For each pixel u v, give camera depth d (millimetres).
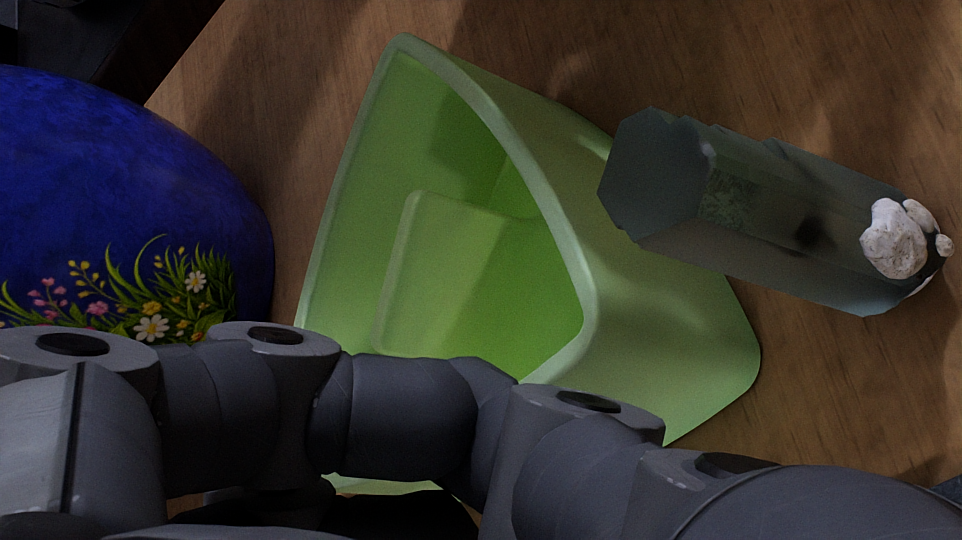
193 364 139
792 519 84
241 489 162
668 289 236
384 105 286
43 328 138
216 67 456
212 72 457
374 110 286
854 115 241
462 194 302
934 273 219
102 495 95
